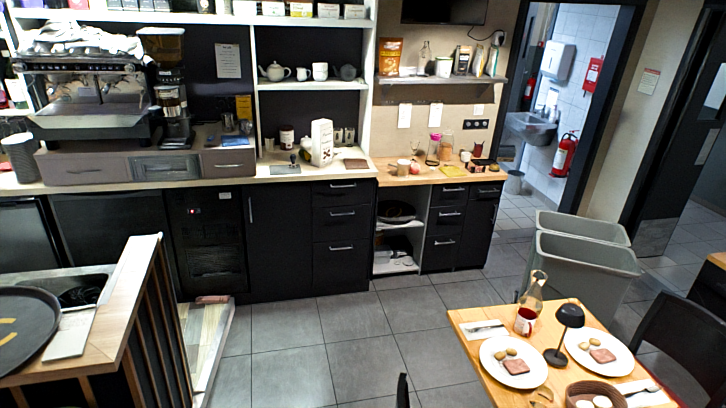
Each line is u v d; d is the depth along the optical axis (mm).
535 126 4395
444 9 2890
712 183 4787
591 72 3908
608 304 2312
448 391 2531
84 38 2207
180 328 2113
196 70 2776
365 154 3046
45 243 2550
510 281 3493
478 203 3264
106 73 2238
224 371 2585
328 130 2733
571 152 4171
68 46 2174
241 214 2849
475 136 3472
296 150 3054
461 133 3430
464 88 3253
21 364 1154
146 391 1505
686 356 2059
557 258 2271
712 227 4460
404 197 3582
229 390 2470
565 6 4248
